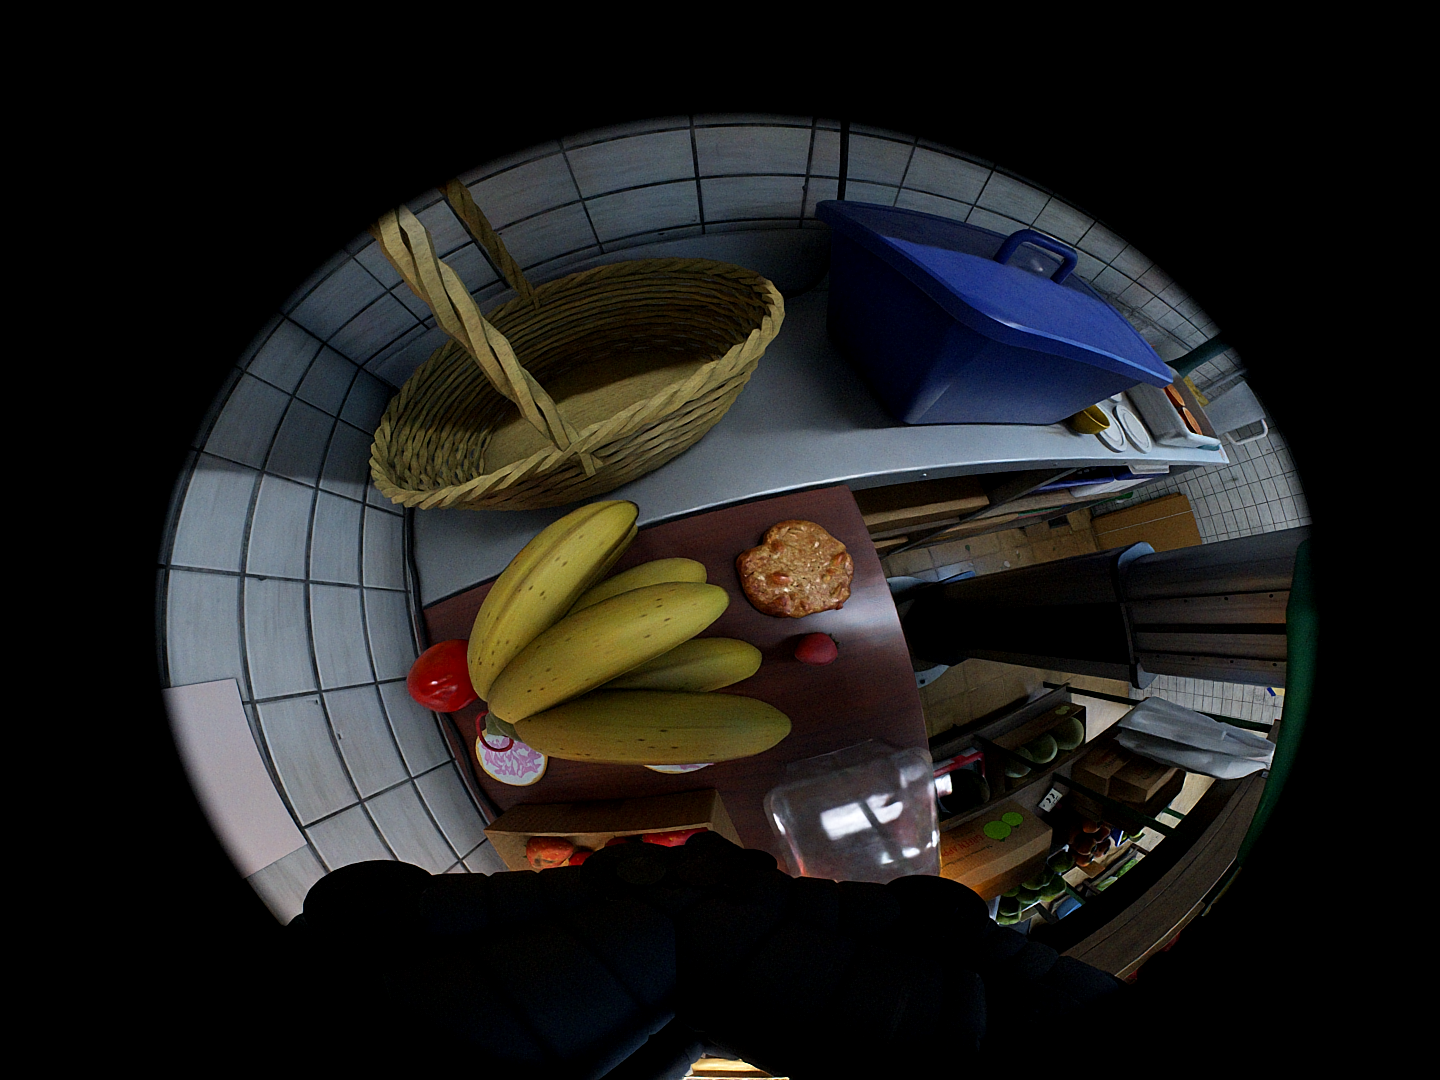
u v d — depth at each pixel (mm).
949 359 113
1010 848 388
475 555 202
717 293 139
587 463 125
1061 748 789
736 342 169
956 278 68
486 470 199
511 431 201
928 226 73
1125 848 934
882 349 155
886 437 200
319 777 85
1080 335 66
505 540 201
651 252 138
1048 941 205
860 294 131
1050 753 749
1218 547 147
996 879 375
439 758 192
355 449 148
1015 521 923
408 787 149
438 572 202
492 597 89
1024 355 95
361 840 89
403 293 84
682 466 201
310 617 113
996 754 824
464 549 202
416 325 122
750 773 192
